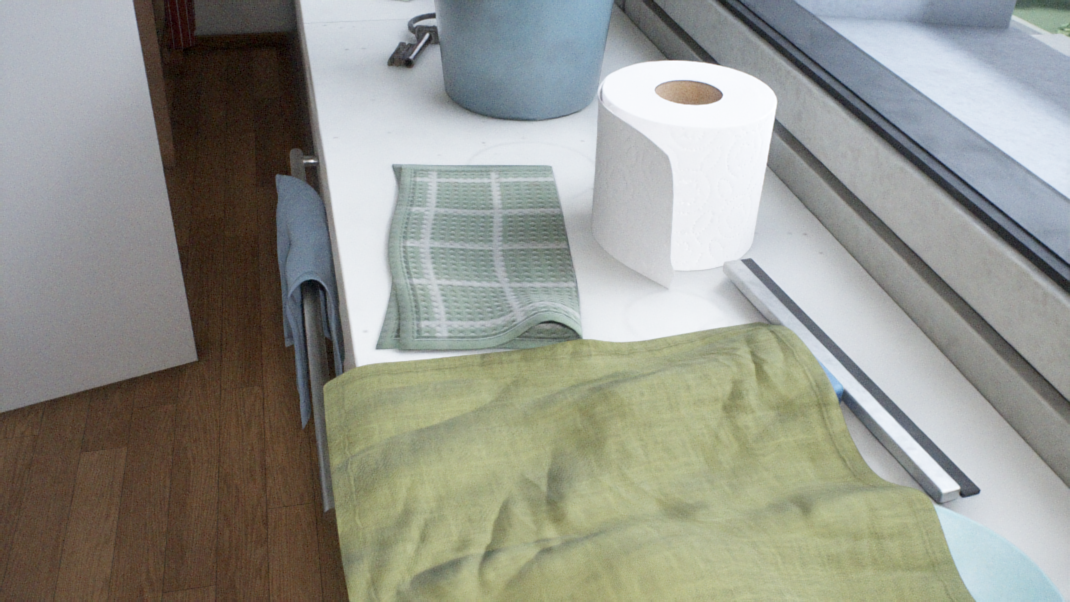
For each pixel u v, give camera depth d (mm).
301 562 1363
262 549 1380
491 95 860
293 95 2653
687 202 652
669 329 625
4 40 1335
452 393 565
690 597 412
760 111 647
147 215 1548
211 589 1321
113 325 1611
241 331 1789
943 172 620
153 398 1632
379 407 552
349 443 535
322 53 989
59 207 1477
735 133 631
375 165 795
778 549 447
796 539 454
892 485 502
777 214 750
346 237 703
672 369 554
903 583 454
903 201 642
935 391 583
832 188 728
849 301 657
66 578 1328
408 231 705
